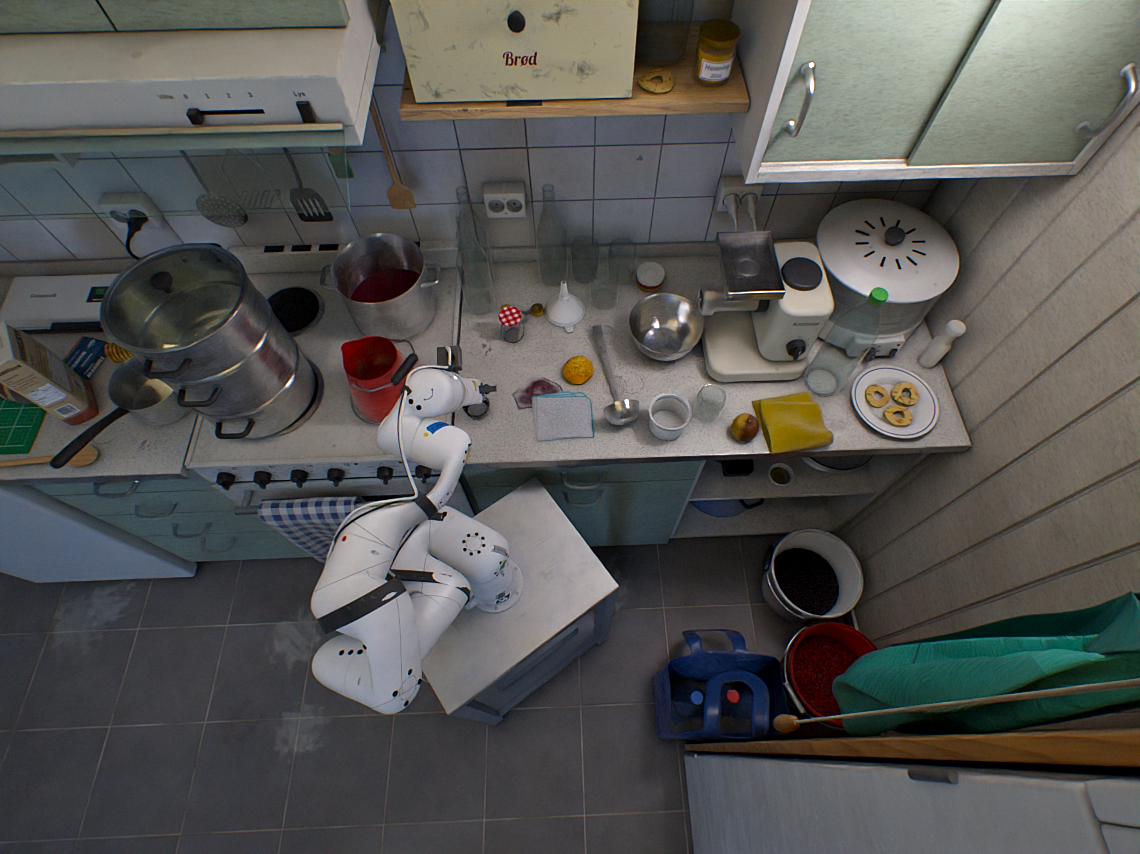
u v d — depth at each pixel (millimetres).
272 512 1459
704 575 2157
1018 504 1259
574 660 2025
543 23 908
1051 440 1172
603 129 1315
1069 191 1106
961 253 1413
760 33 965
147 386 1459
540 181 1429
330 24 795
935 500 1547
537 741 1913
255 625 2076
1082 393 1093
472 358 1503
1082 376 1092
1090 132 985
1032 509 1221
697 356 1506
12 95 761
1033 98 957
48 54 774
